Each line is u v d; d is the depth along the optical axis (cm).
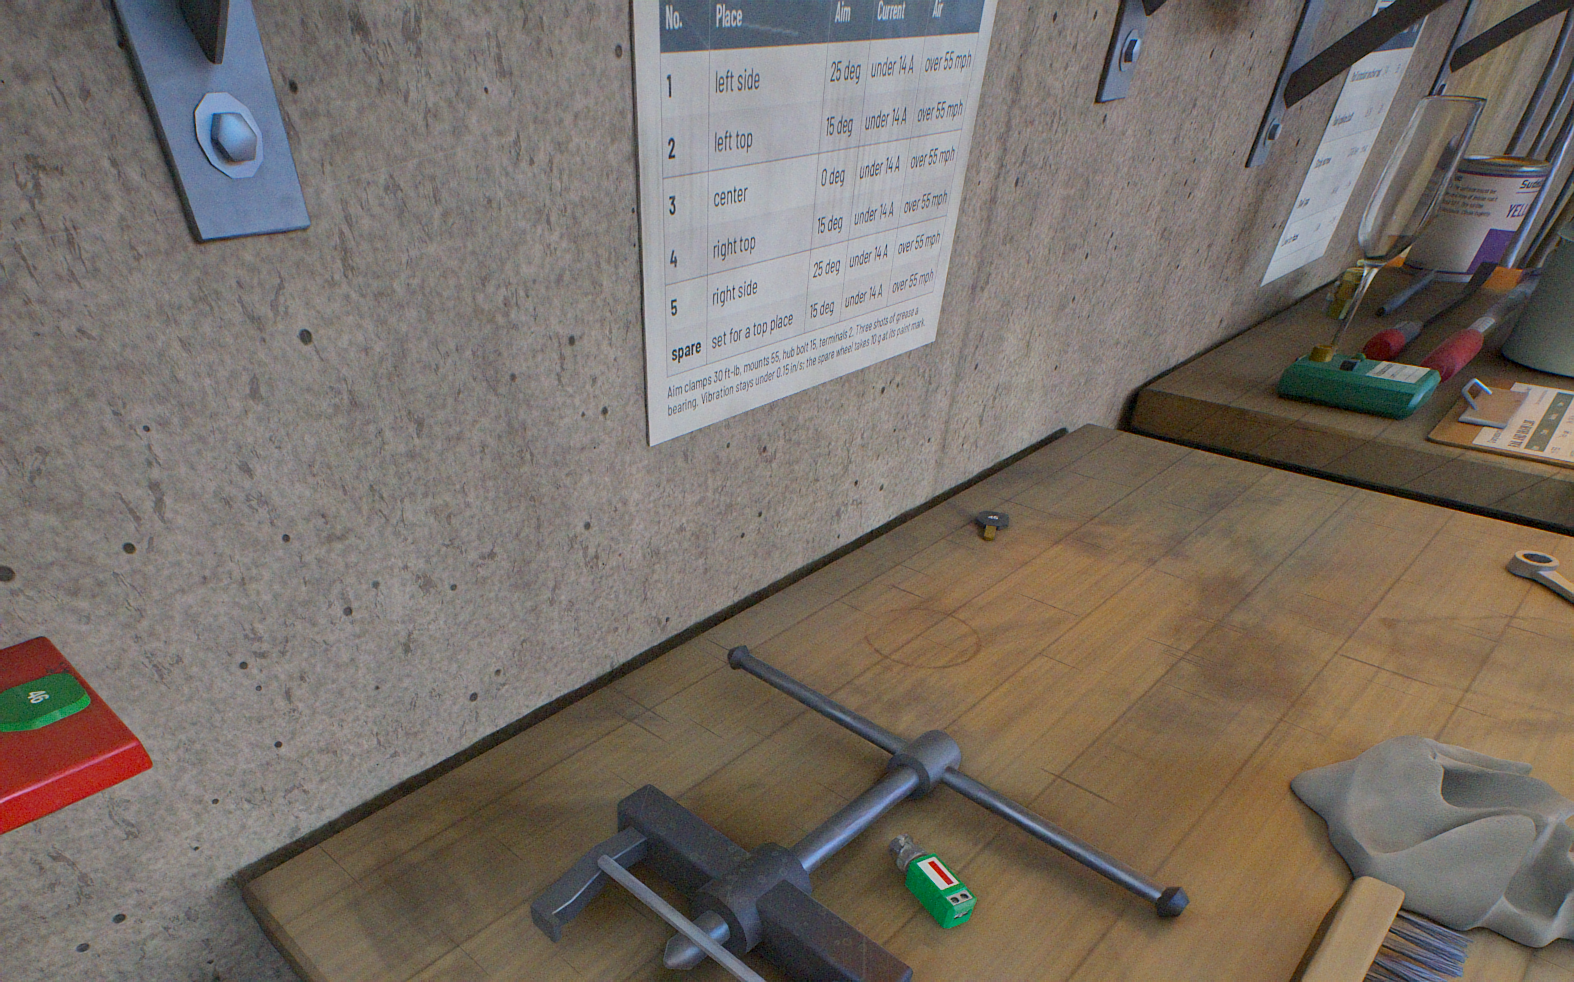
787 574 61.7
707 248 42.2
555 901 34.8
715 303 44.3
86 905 36.3
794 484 57.0
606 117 35.7
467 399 37.3
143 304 27.8
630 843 37.4
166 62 25.1
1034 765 45.2
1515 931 36.2
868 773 44.8
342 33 28.1
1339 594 57.8
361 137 29.8
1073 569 60.8
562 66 33.4
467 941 36.9
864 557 62.3
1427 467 76.8
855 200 47.8
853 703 49.3
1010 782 44.2
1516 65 135.8
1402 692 49.6
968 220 56.3
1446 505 79.8
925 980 35.3
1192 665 51.9
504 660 46.4
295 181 28.7
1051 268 66.7
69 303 26.5
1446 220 115.6
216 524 32.5
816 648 53.5
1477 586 58.3
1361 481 80.6
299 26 27.2
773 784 44.2
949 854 40.5
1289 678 50.8
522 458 40.9
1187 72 66.7
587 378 41.2
